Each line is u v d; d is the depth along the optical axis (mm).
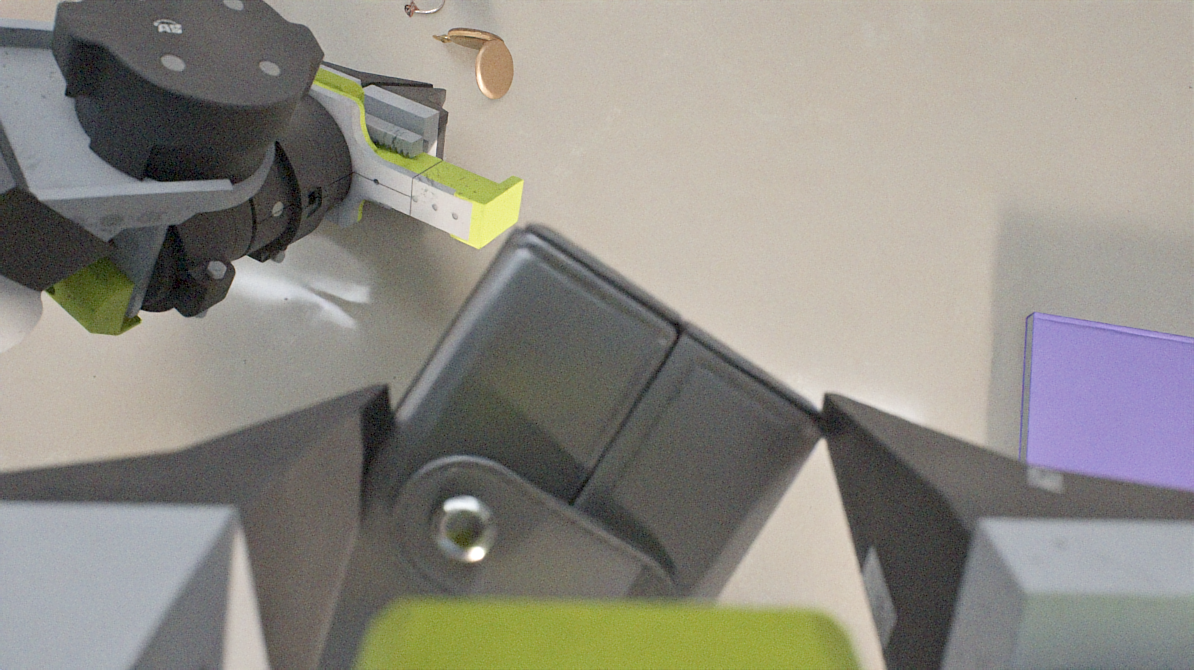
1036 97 459
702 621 57
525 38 485
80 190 229
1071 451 393
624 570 135
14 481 94
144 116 233
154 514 86
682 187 453
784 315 429
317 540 112
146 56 228
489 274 134
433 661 53
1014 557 83
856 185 448
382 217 455
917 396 414
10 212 218
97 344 441
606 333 134
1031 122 455
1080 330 409
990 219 439
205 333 440
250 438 113
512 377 132
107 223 242
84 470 98
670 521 137
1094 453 392
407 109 370
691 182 453
